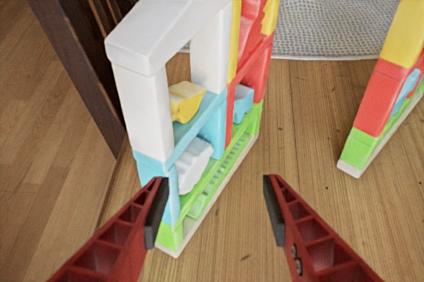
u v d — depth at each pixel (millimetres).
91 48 461
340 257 79
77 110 1457
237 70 240
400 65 243
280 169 334
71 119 1426
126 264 75
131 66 148
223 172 306
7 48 1706
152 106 161
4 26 1818
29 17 1873
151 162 195
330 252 82
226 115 252
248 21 234
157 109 162
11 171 1266
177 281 269
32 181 1240
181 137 202
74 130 1389
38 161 1294
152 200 103
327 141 357
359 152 309
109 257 80
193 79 227
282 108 385
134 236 83
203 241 288
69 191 1216
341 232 295
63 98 1500
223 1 181
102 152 1323
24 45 1724
